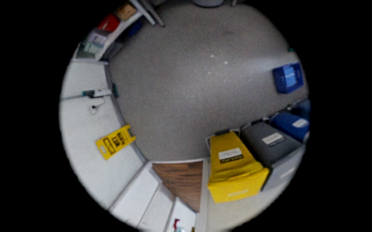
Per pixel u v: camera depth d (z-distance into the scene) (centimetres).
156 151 117.3
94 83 72.9
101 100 83.1
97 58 67.6
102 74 86.0
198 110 86.8
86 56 54.4
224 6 44.3
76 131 42.7
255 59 58.7
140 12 42.3
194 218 167.7
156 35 71.8
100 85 82.8
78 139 42.7
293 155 18.9
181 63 77.0
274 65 53.2
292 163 18.9
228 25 53.7
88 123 59.6
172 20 62.8
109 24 38.7
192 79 79.5
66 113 33.7
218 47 64.8
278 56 47.8
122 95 103.8
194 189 132.8
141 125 109.3
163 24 63.2
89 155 49.3
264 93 65.6
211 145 72.3
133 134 119.1
